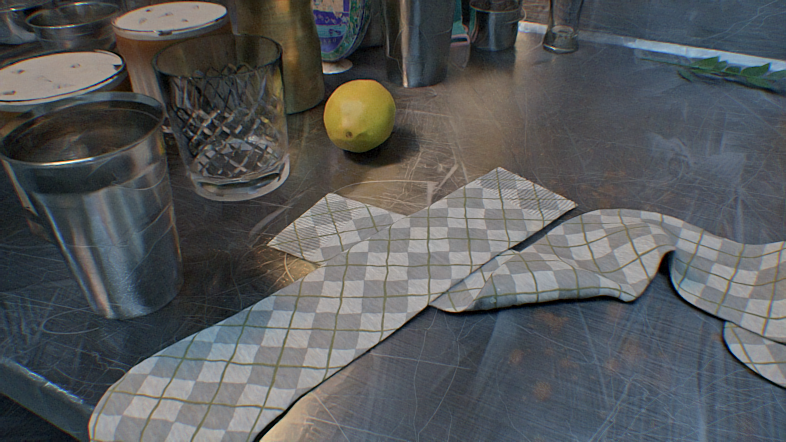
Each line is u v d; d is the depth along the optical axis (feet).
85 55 1.276
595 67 2.050
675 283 1.101
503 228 1.271
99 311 1.070
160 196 0.998
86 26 2.065
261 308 1.087
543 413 0.906
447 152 1.568
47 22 2.216
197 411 0.902
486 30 2.135
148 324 1.065
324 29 1.927
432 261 1.178
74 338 1.038
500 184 1.415
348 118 1.443
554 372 0.970
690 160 1.526
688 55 2.140
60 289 1.142
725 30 2.064
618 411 0.907
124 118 1.065
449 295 1.105
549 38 2.156
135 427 0.880
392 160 1.536
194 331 1.051
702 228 1.287
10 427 2.021
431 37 1.814
